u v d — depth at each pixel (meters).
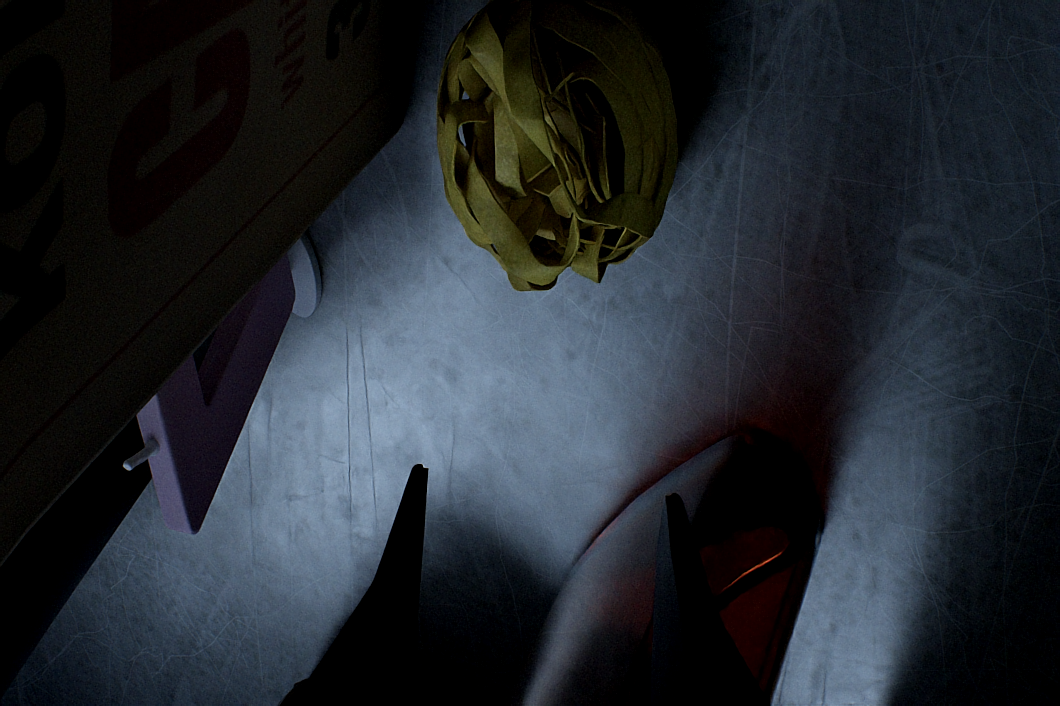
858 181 0.388
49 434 0.296
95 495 0.477
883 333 0.401
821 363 0.412
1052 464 0.397
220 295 0.350
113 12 0.276
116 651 0.580
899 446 0.412
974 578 0.419
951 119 0.372
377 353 0.472
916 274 0.391
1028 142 0.367
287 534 0.519
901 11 0.367
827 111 0.384
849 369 0.409
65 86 0.269
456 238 0.444
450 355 0.461
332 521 0.508
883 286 0.396
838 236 0.396
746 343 0.419
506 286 0.443
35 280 0.278
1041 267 0.377
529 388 0.454
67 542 0.462
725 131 0.397
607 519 0.462
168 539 0.544
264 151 0.352
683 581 0.264
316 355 0.483
